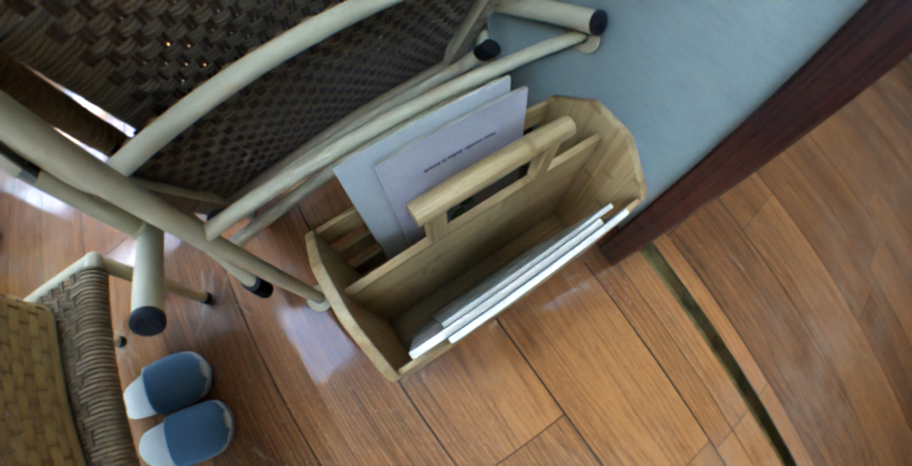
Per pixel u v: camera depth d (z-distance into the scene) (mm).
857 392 503
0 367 174
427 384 537
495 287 278
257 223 452
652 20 278
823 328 558
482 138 382
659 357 549
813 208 661
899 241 638
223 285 583
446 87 315
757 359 542
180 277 586
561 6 339
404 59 462
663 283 594
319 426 509
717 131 290
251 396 520
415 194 391
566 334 564
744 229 634
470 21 433
